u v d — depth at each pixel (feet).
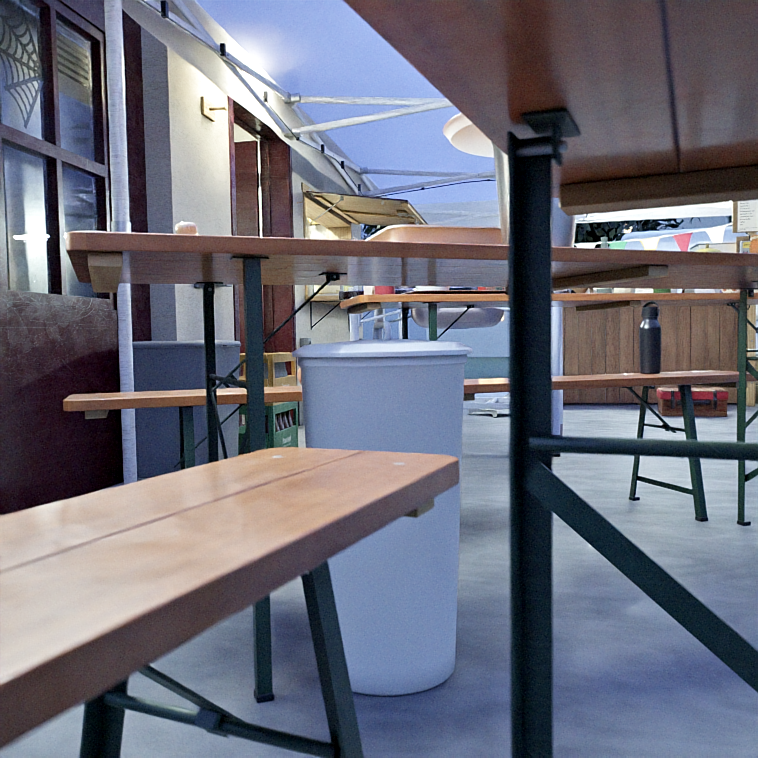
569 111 1.524
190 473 2.404
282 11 11.368
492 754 3.465
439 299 8.804
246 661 4.532
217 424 5.263
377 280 5.605
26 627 1.102
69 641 1.046
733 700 3.935
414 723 3.759
